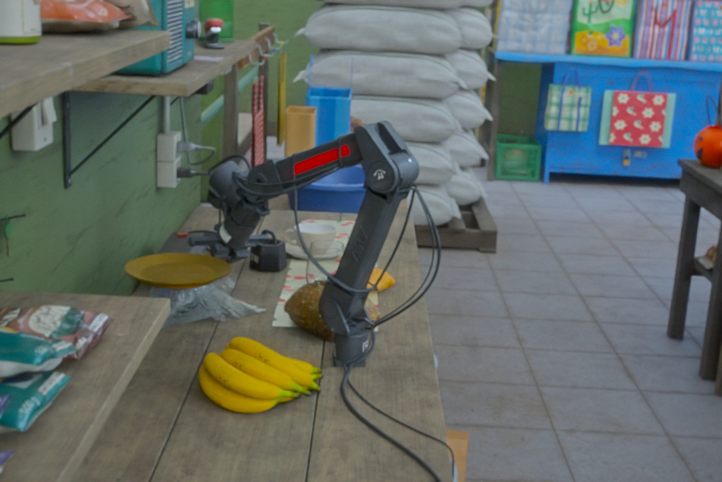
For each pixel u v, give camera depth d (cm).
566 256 591.0
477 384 401.6
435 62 558.7
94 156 181.2
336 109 374.1
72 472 85.9
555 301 508.6
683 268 455.4
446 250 590.3
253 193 178.3
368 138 169.0
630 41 762.9
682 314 460.9
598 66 767.3
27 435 89.2
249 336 195.1
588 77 769.6
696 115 776.6
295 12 909.6
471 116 621.9
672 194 777.6
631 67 767.2
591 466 339.4
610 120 769.7
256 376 161.4
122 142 201.6
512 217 678.1
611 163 786.6
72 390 98.7
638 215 702.8
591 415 378.8
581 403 388.9
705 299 524.5
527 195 747.6
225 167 188.6
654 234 652.7
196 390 169.6
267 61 397.3
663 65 762.4
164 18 156.7
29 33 91.5
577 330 468.7
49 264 158.1
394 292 225.8
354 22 551.1
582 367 424.7
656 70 767.7
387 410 165.7
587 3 755.0
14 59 80.2
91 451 147.2
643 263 584.8
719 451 355.2
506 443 352.7
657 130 768.0
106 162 189.9
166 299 126.1
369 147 169.3
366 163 170.2
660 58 765.0
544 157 796.0
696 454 352.0
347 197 316.3
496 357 430.7
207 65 181.9
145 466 143.7
